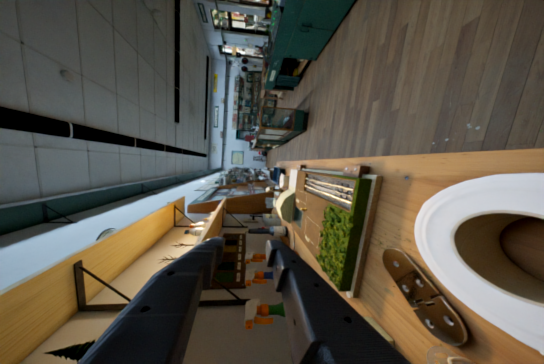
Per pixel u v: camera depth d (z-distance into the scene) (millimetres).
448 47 1090
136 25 3187
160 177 4511
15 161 1646
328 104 2692
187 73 5885
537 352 150
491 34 896
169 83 4639
